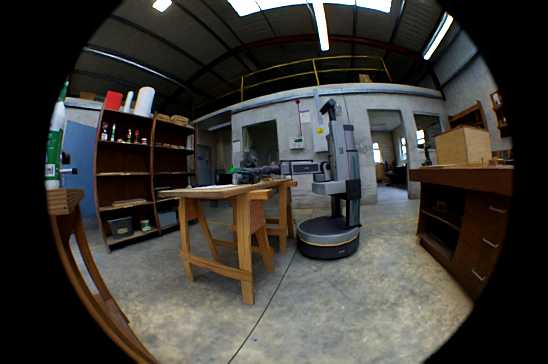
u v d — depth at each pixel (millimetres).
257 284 886
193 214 1071
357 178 1193
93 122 1129
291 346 352
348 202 1211
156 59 2711
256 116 3489
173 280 777
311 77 5714
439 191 858
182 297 621
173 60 3206
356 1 1310
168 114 5987
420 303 322
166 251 1227
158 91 4222
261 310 623
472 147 393
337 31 2697
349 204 1200
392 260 858
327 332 410
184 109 6376
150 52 2276
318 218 1610
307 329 455
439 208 751
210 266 770
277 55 4410
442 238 653
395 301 450
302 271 1022
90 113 979
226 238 1781
